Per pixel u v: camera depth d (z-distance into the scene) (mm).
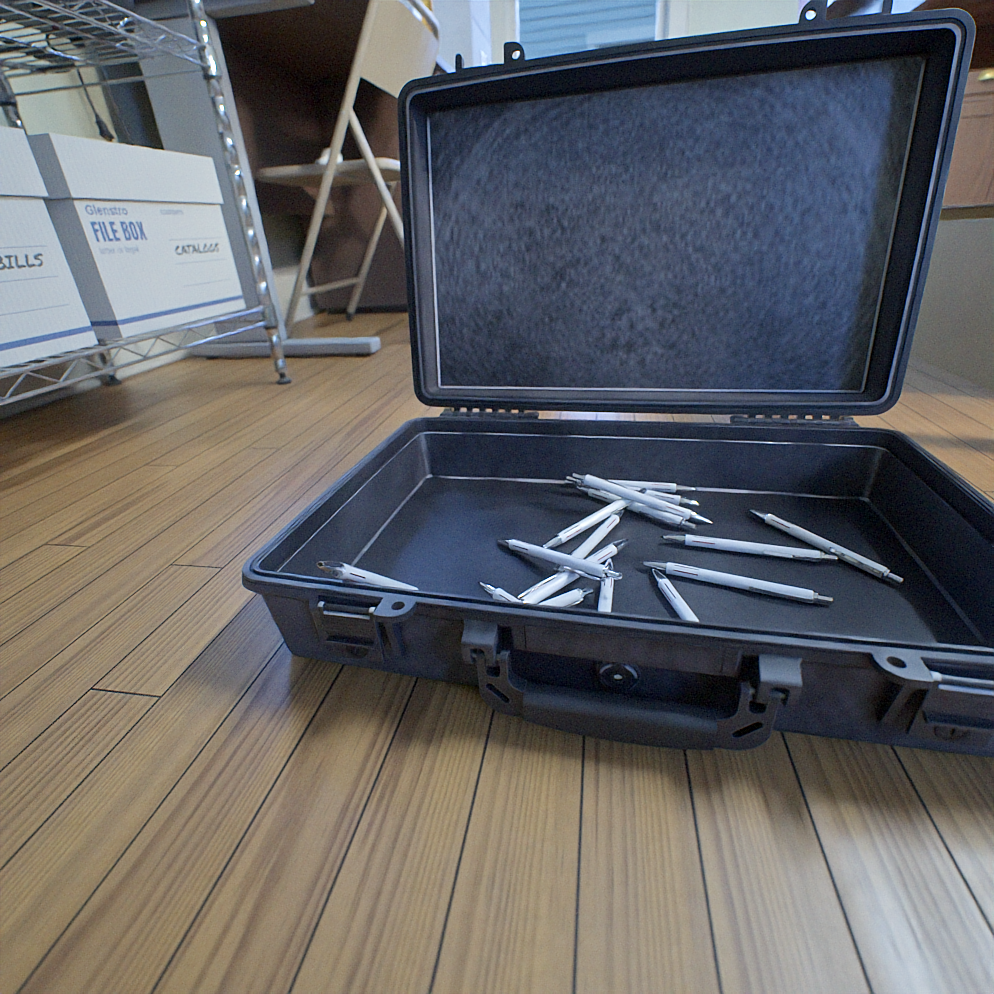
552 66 506
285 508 611
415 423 616
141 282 805
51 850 276
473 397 616
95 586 491
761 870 249
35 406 1073
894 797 276
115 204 758
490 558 479
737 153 519
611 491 525
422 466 633
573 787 291
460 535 518
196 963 229
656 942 227
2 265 621
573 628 294
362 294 2015
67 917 248
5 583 504
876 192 502
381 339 1554
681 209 544
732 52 474
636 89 523
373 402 976
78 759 324
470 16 1960
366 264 1799
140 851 273
